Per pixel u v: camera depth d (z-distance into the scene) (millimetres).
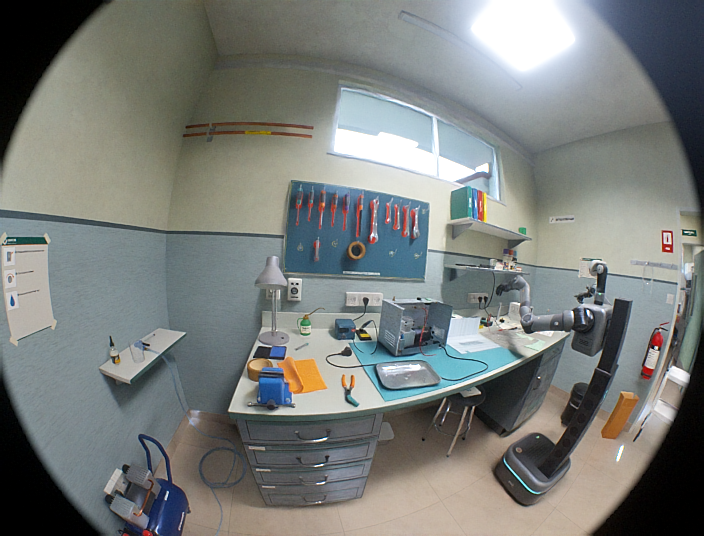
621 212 704
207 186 1023
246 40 785
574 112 735
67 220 247
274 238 1159
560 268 1518
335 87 1138
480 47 681
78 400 200
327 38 873
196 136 954
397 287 1378
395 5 533
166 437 692
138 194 654
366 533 463
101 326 438
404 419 1439
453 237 1458
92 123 223
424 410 1540
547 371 996
